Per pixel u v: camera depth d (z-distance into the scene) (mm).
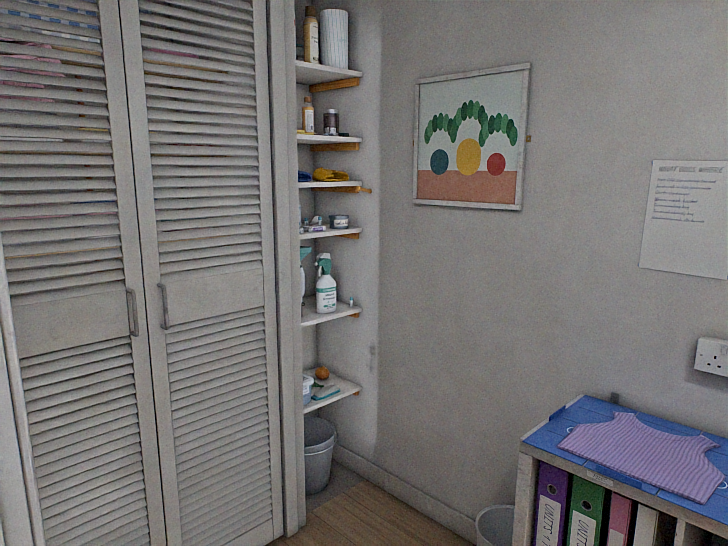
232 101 1624
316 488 2332
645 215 1427
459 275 1905
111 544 1570
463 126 1791
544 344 1701
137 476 1594
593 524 1265
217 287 1684
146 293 1520
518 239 1713
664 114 1359
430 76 1869
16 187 1258
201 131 1566
